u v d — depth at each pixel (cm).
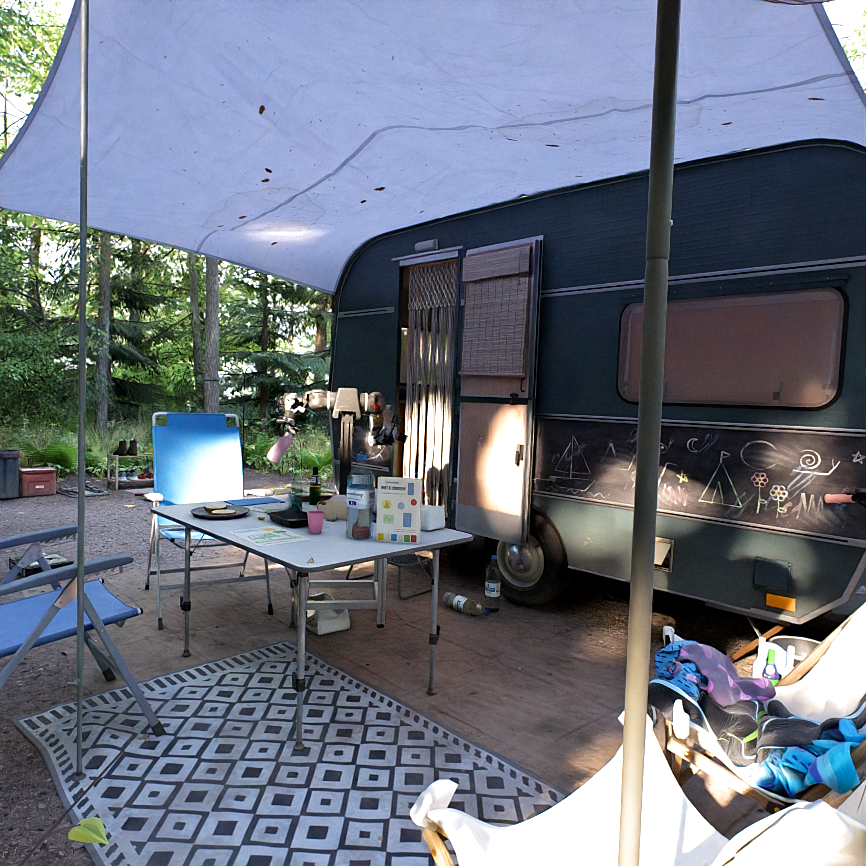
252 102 249.6
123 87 240.5
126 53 225.1
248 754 214.1
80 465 191.3
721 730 170.6
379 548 228.5
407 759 214.7
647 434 61.3
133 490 752.9
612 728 241.0
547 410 357.5
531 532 373.6
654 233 60.4
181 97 245.8
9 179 293.6
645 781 135.8
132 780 197.9
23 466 829.1
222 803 187.8
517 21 151.5
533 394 356.6
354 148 285.2
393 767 209.6
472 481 388.3
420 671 285.3
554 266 352.4
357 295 471.5
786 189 271.2
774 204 274.7
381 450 456.3
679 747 147.5
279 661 289.2
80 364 189.3
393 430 318.2
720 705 179.1
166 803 187.1
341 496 312.5
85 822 55.4
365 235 440.1
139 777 199.5
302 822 181.3
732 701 178.8
